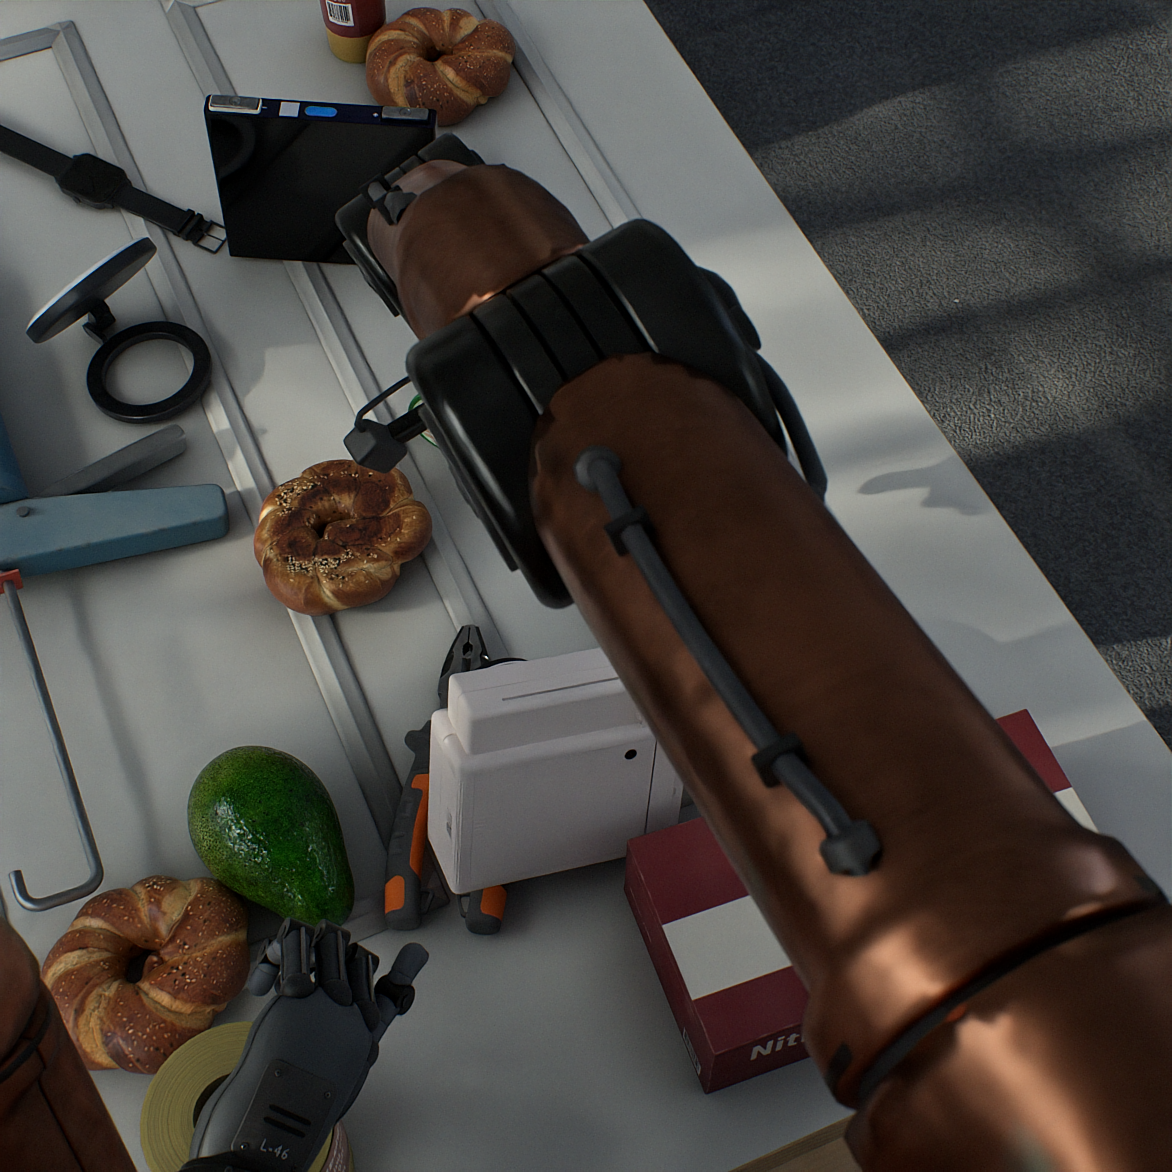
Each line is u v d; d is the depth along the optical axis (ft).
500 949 3.135
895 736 1.298
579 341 1.641
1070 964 1.149
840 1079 1.259
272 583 3.431
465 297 1.811
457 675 2.922
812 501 1.506
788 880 1.292
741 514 1.467
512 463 1.627
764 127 7.794
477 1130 2.964
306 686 3.434
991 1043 1.146
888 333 7.137
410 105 4.219
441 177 2.186
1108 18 8.120
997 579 3.544
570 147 4.225
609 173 4.175
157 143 4.262
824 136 7.756
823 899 1.261
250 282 4.015
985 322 7.158
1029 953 1.192
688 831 3.022
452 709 2.933
